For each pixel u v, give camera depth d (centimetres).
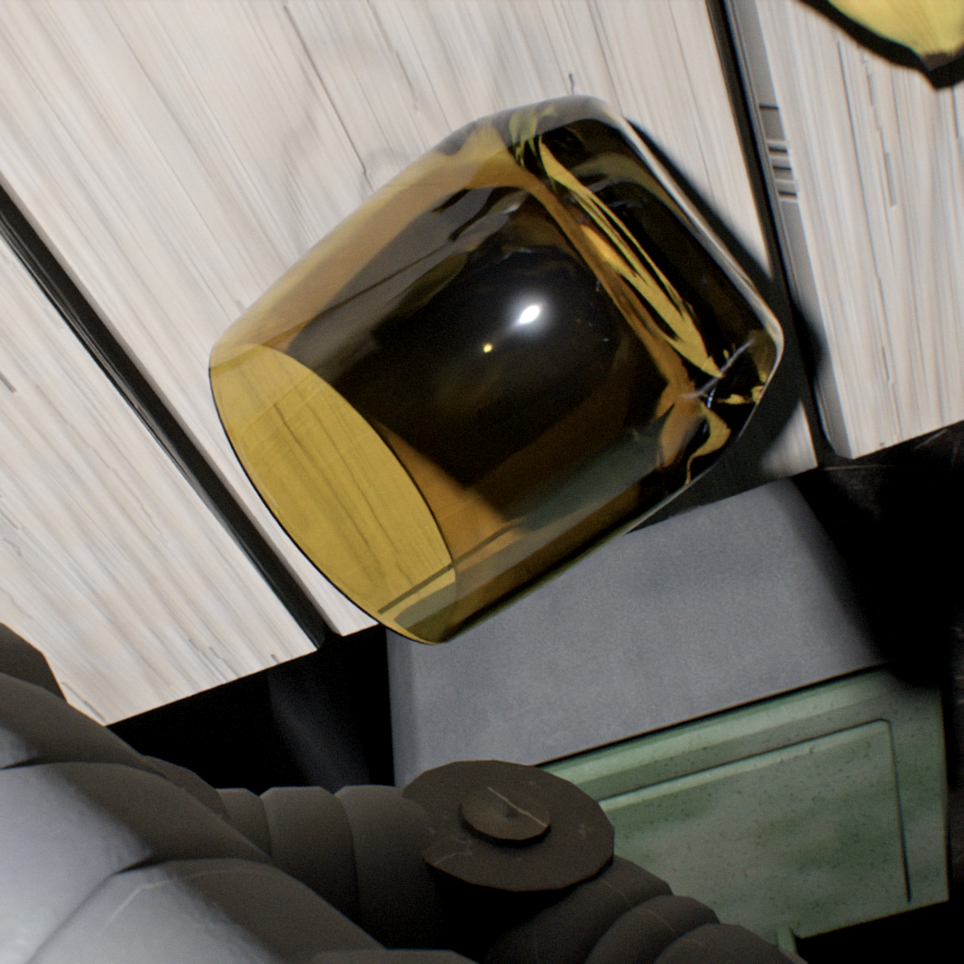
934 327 31.1
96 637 35.6
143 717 105.9
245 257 27.5
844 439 33.6
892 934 234.8
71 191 25.9
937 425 33.5
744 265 29.2
